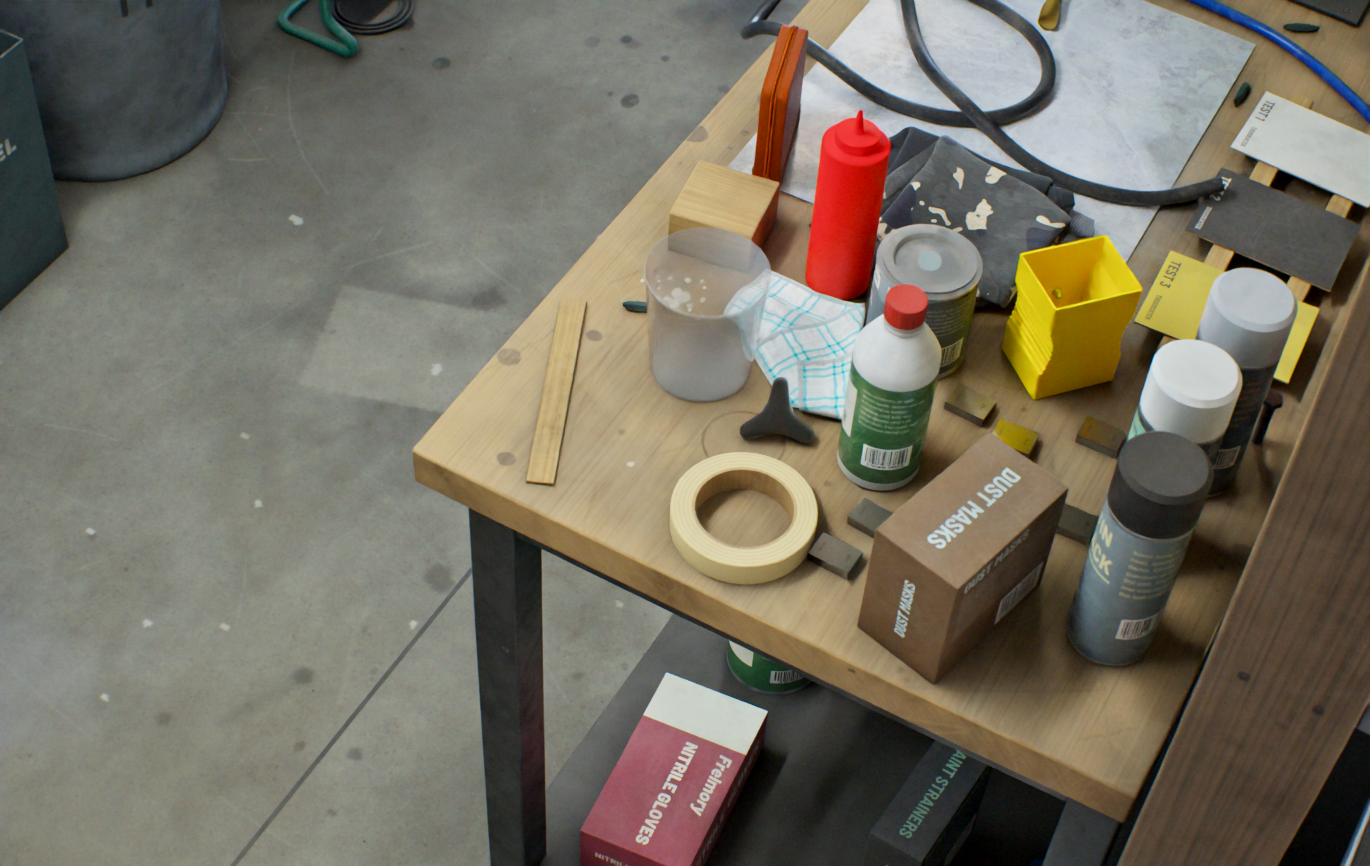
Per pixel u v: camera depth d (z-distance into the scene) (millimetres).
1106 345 1683
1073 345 1666
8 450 2760
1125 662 1529
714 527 1602
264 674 2550
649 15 3444
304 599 2628
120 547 2664
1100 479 1654
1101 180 1888
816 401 1673
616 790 2157
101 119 3017
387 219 3091
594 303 1752
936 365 1545
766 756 2282
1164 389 1453
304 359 2898
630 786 2161
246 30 3370
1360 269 1833
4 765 2437
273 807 2426
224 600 2620
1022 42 2015
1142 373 1733
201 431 2801
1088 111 1951
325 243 3051
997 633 1550
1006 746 1498
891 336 1526
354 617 2615
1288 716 1247
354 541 2694
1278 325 1499
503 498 1615
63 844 2372
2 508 2694
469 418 1661
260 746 2481
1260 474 1667
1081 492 1644
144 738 2477
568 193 3148
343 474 2766
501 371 1696
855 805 2246
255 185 3126
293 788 2445
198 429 2803
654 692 2329
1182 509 1390
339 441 2803
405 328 2947
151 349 2895
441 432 1650
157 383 2854
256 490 2740
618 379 1697
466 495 1639
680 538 1569
